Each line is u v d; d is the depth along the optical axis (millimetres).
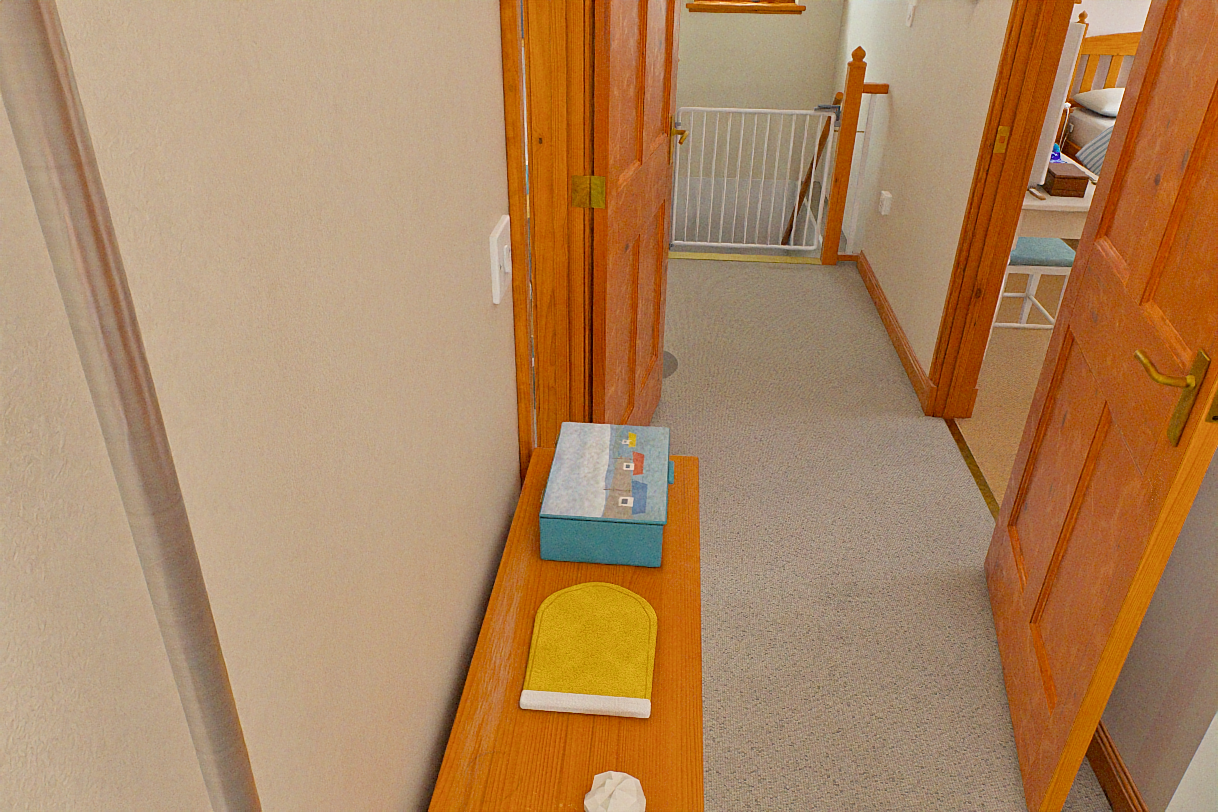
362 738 667
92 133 324
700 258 4581
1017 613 2041
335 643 600
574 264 2151
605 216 2081
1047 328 3499
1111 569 1508
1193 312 1359
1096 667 1514
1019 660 1973
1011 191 2754
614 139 2041
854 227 4445
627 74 2127
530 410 1291
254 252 454
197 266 400
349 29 567
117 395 281
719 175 5985
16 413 293
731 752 1896
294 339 508
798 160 5890
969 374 3079
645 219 2522
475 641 1075
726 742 1919
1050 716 1715
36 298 300
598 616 974
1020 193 2755
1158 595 1691
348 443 604
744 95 5713
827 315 3965
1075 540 1750
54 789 322
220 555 435
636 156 2348
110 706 353
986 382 3415
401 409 721
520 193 1126
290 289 499
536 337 2266
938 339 3079
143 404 288
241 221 438
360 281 610
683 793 792
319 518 559
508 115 1078
